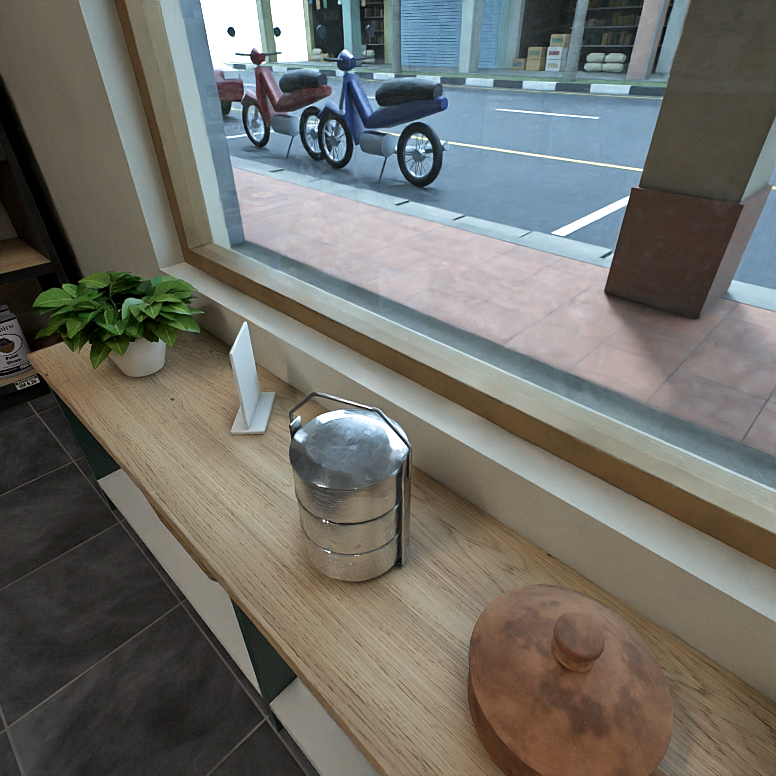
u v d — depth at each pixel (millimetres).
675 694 538
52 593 1195
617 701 431
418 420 766
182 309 964
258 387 953
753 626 517
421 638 586
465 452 719
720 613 537
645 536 580
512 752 429
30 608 1165
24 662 1067
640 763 418
